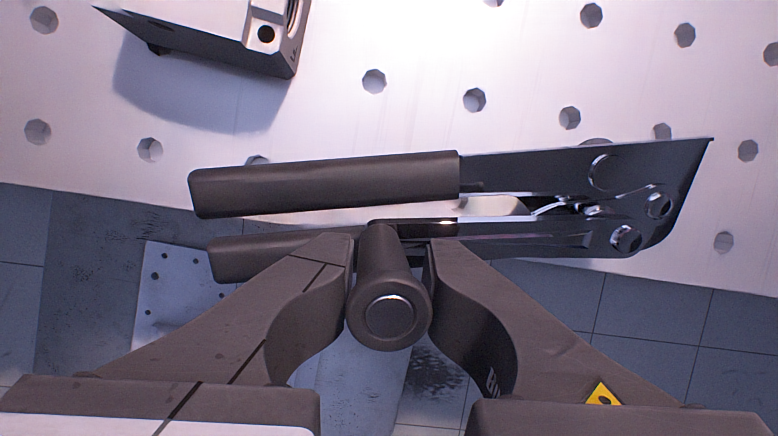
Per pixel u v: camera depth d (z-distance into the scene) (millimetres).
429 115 209
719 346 1084
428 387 1038
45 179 199
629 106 216
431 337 113
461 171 161
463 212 217
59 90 194
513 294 98
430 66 206
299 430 53
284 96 202
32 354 953
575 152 161
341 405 523
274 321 86
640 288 1044
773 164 226
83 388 56
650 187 168
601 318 1048
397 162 157
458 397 1048
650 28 211
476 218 150
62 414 53
